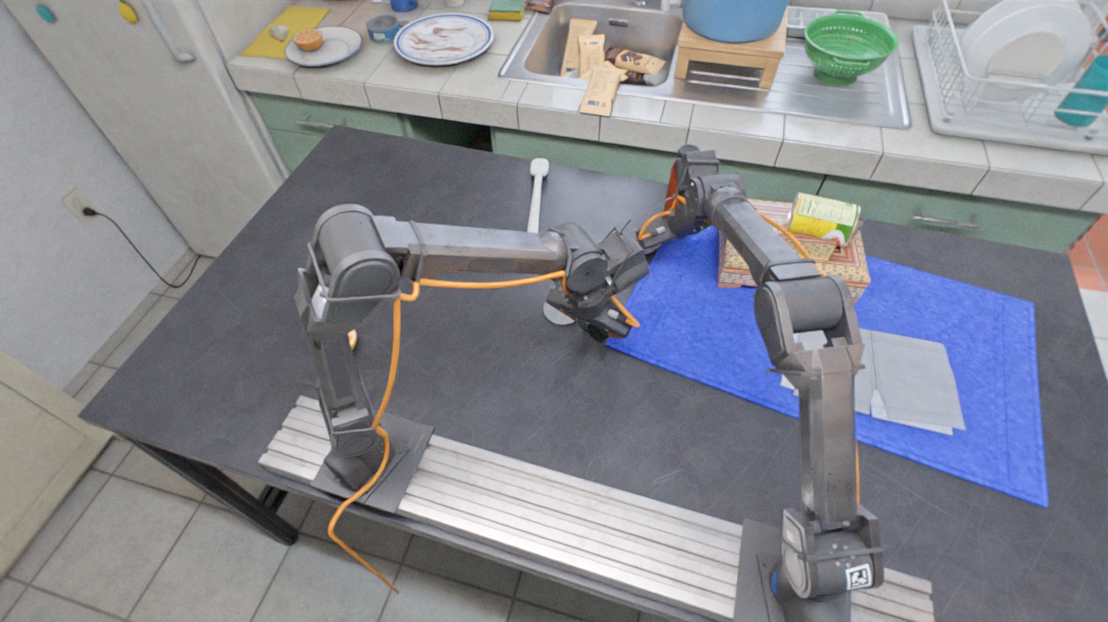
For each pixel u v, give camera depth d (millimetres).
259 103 1585
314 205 1251
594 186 1258
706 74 1361
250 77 1474
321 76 1416
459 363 990
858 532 613
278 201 1263
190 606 1521
